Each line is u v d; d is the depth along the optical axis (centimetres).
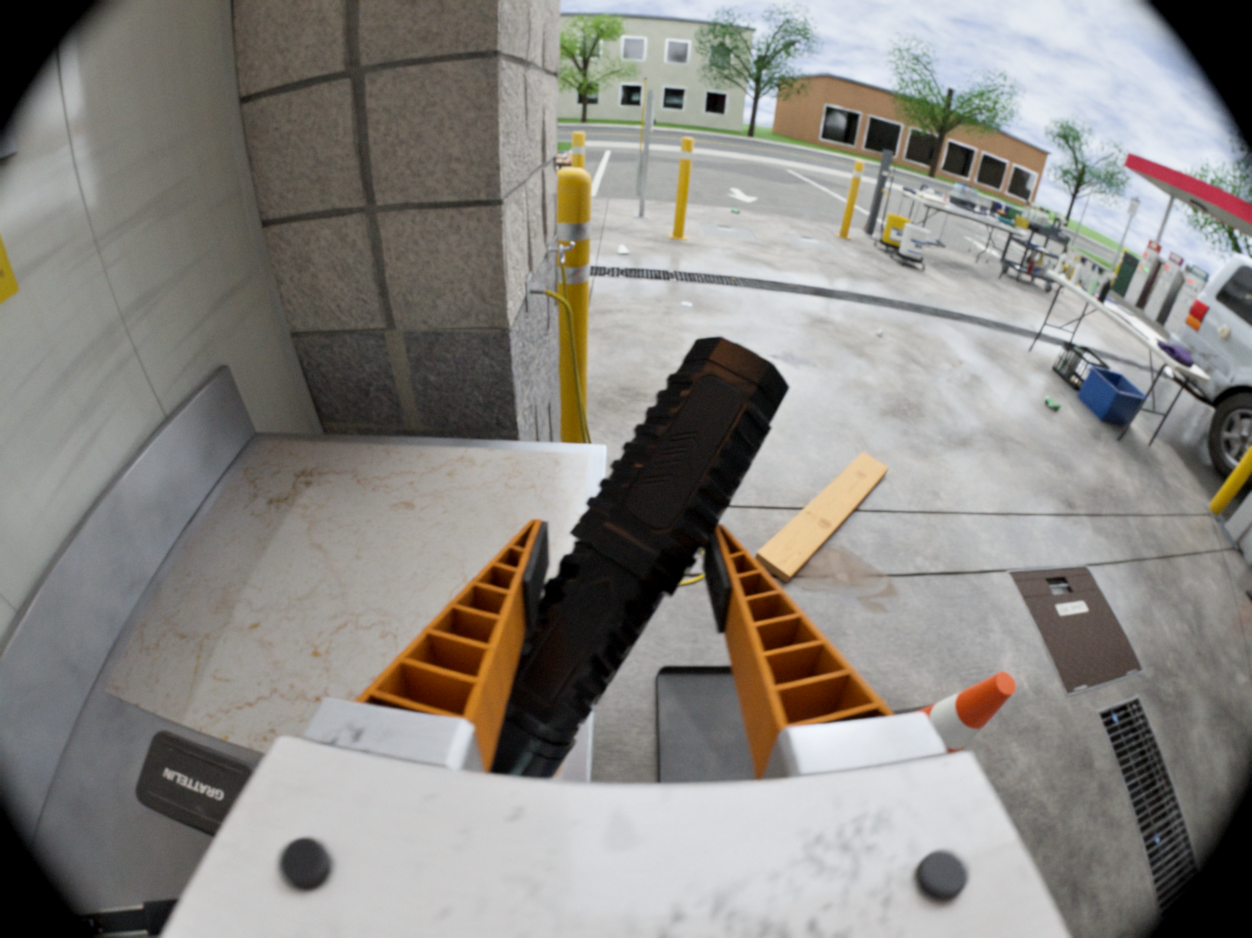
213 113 42.1
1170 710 104.6
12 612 23.0
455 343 75.2
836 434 221.2
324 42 42.6
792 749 6.6
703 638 140.0
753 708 8.9
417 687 8.7
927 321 354.2
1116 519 185.2
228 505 52.0
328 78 46.9
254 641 39.2
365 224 61.3
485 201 60.7
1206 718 96.8
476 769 7.1
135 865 20.4
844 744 6.6
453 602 10.4
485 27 44.5
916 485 196.8
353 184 57.0
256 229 58.0
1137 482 211.4
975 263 578.0
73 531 31.5
